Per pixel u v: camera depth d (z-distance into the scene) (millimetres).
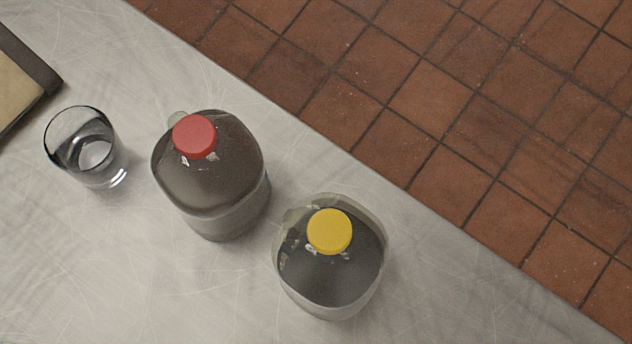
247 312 1056
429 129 2076
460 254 1071
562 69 2112
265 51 2140
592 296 1960
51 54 1155
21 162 1114
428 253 1072
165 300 1062
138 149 1116
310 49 2139
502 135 2069
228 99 1133
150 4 2181
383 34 2147
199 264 1074
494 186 2035
